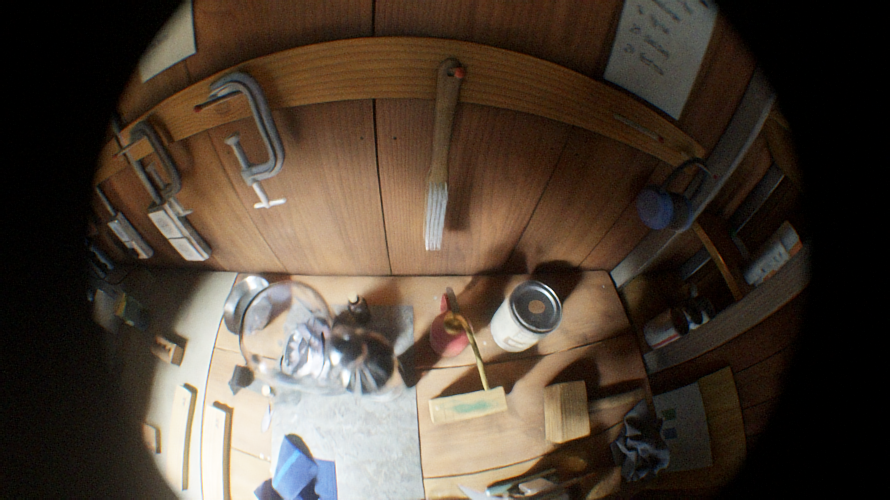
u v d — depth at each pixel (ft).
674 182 1.147
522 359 1.446
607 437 1.070
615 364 1.438
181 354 0.912
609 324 1.668
